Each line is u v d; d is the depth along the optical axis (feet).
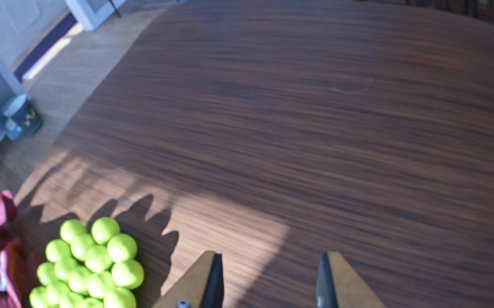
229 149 1.544
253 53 1.925
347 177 1.276
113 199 1.589
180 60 2.127
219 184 1.445
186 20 2.456
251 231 1.269
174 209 1.440
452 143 1.203
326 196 1.257
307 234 1.192
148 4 9.724
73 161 1.878
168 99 1.915
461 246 0.971
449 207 1.067
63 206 1.679
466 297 0.862
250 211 1.321
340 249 1.121
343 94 1.529
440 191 1.113
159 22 2.598
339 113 1.471
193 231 1.346
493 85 1.281
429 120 1.300
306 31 1.905
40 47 11.523
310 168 1.352
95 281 1.196
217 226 1.326
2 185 6.745
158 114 1.862
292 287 1.095
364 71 1.576
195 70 2.002
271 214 1.285
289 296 1.079
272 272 1.148
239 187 1.405
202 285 0.277
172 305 0.249
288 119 1.541
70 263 1.317
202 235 1.322
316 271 1.102
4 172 7.037
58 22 12.723
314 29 1.895
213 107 1.749
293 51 1.826
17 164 6.976
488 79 1.310
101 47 8.948
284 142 1.470
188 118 1.759
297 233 1.207
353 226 1.154
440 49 1.511
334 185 1.274
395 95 1.432
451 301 0.879
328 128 1.441
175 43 2.287
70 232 1.403
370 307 0.240
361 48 1.680
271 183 1.368
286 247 1.188
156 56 2.264
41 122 7.543
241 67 1.878
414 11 1.747
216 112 1.719
